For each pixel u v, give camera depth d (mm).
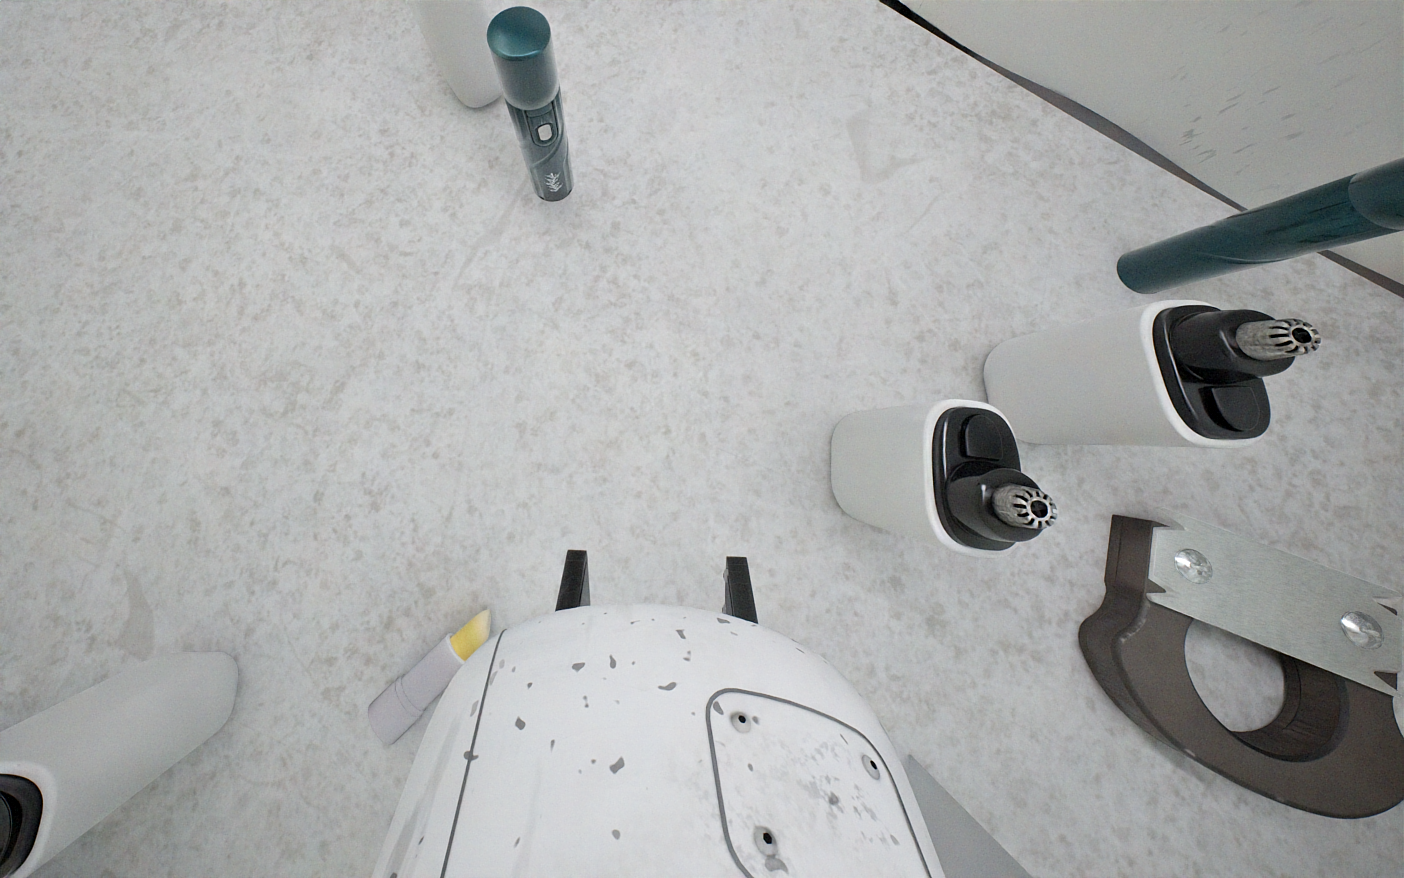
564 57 375
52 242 352
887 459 235
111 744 210
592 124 361
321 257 344
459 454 312
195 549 303
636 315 329
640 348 324
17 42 390
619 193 349
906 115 357
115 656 291
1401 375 309
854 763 78
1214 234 277
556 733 77
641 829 66
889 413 244
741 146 354
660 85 367
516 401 318
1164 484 298
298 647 290
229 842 270
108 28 392
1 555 306
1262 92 292
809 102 361
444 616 291
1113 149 346
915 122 355
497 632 289
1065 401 252
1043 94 439
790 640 95
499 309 332
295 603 295
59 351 334
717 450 308
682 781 70
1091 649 272
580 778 71
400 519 304
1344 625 259
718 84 366
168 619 295
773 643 92
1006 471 186
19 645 294
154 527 307
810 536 296
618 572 294
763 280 332
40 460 318
